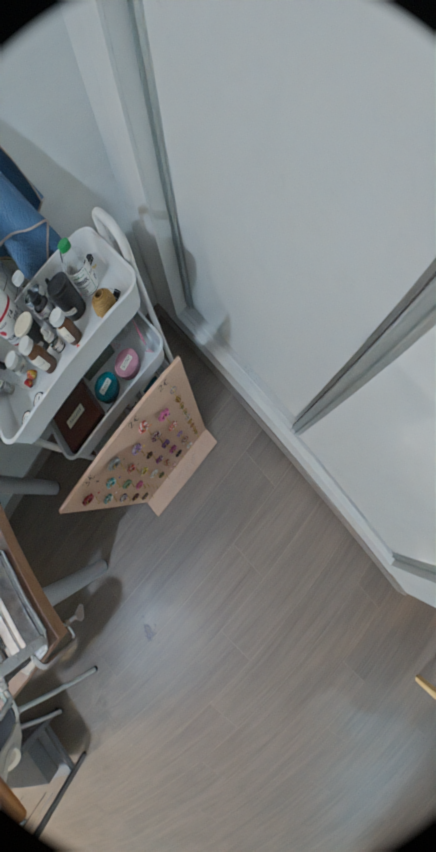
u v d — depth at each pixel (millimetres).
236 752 821
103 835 627
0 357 492
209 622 965
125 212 694
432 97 104
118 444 495
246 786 769
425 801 615
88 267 473
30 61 198
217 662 927
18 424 466
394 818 616
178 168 459
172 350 1199
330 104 183
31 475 1047
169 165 470
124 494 694
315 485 1018
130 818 687
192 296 942
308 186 294
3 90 201
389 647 910
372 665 897
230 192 416
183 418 756
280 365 759
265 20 139
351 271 342
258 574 1005
